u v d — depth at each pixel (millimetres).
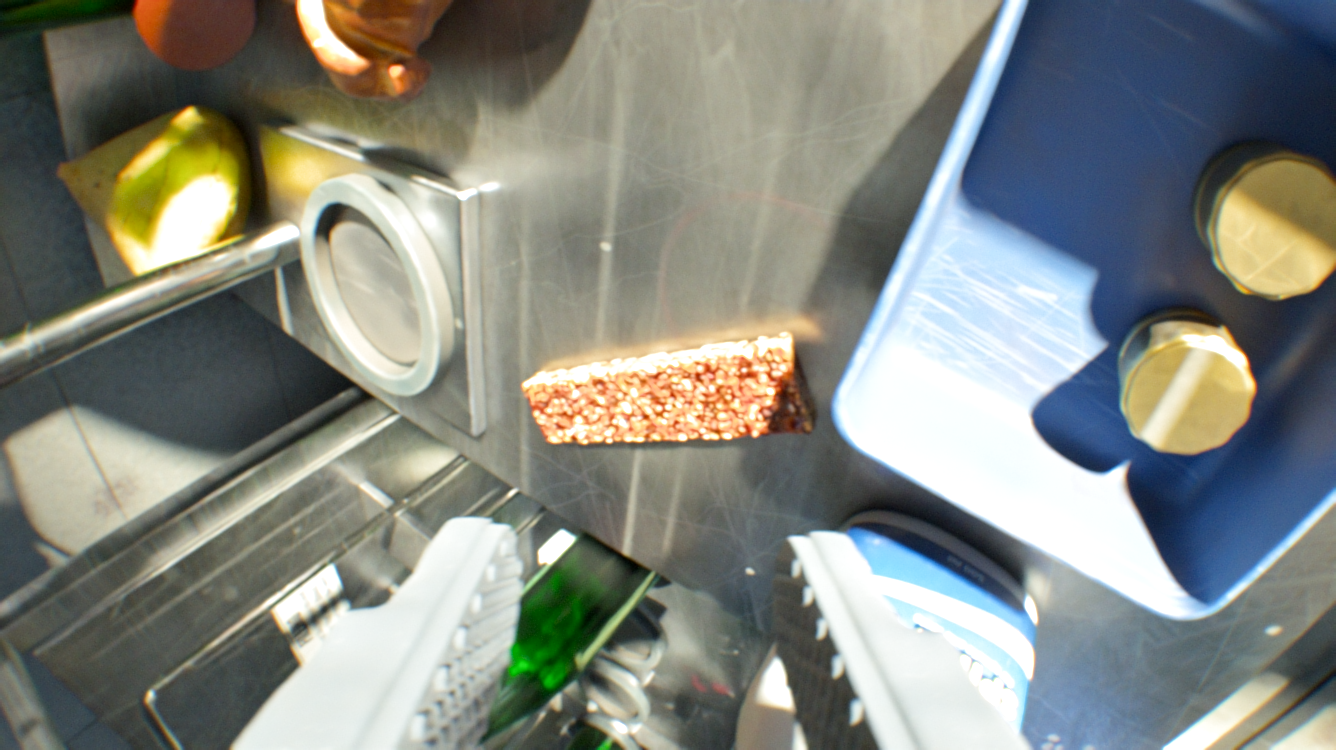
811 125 171
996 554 197
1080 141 134
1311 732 900
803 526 236
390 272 284
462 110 234
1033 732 220
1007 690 158
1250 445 130
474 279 264
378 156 266
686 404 224
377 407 555
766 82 172
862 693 63
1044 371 162
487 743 1425
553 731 1212
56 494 395
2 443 343
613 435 252
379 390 364
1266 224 101
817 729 76
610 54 192
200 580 418
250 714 503
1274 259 103
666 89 188
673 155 197
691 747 967
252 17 271
